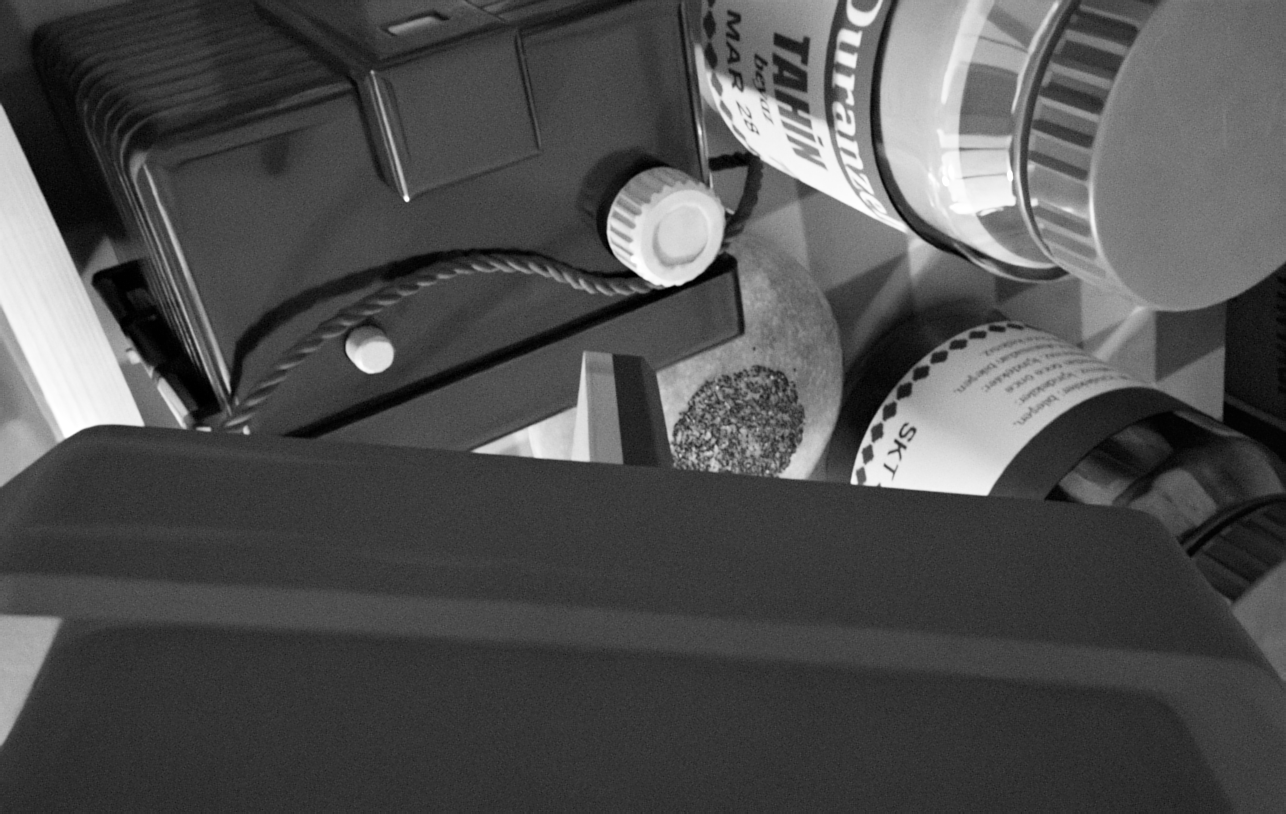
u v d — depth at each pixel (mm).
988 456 378
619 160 259
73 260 301
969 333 413
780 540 116
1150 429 371
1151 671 108
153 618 100
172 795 87
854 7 282
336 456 119
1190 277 270
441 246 248
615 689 100
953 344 410
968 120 271
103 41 262
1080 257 261
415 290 243
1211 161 259
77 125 259
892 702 103
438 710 96
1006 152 280
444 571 106
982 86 269
